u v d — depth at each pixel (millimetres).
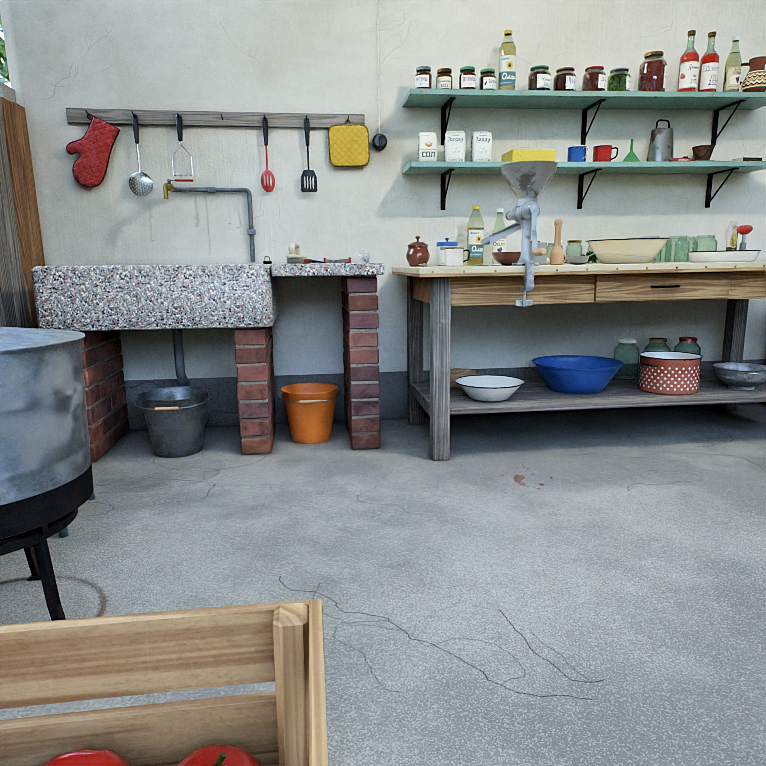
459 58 2924
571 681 1201
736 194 3210
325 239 3007
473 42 2918
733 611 1435
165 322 2451
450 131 2858
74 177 2793
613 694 1165
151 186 2836
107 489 2260
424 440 2821
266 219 2957
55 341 1251
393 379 3180
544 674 1221
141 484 2305
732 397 2656
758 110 3141
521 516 1969
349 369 2660
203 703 402
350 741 1058
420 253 2822
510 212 2462
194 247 2942
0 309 2430
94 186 2808
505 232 2400
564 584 1556
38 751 393
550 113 3021
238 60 2813
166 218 2903
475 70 2942
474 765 1006
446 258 2738
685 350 3342
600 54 2997
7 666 379
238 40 2798
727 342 3259
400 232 3043
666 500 2089
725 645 1310
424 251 2831
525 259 2352
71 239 2872
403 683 1199
